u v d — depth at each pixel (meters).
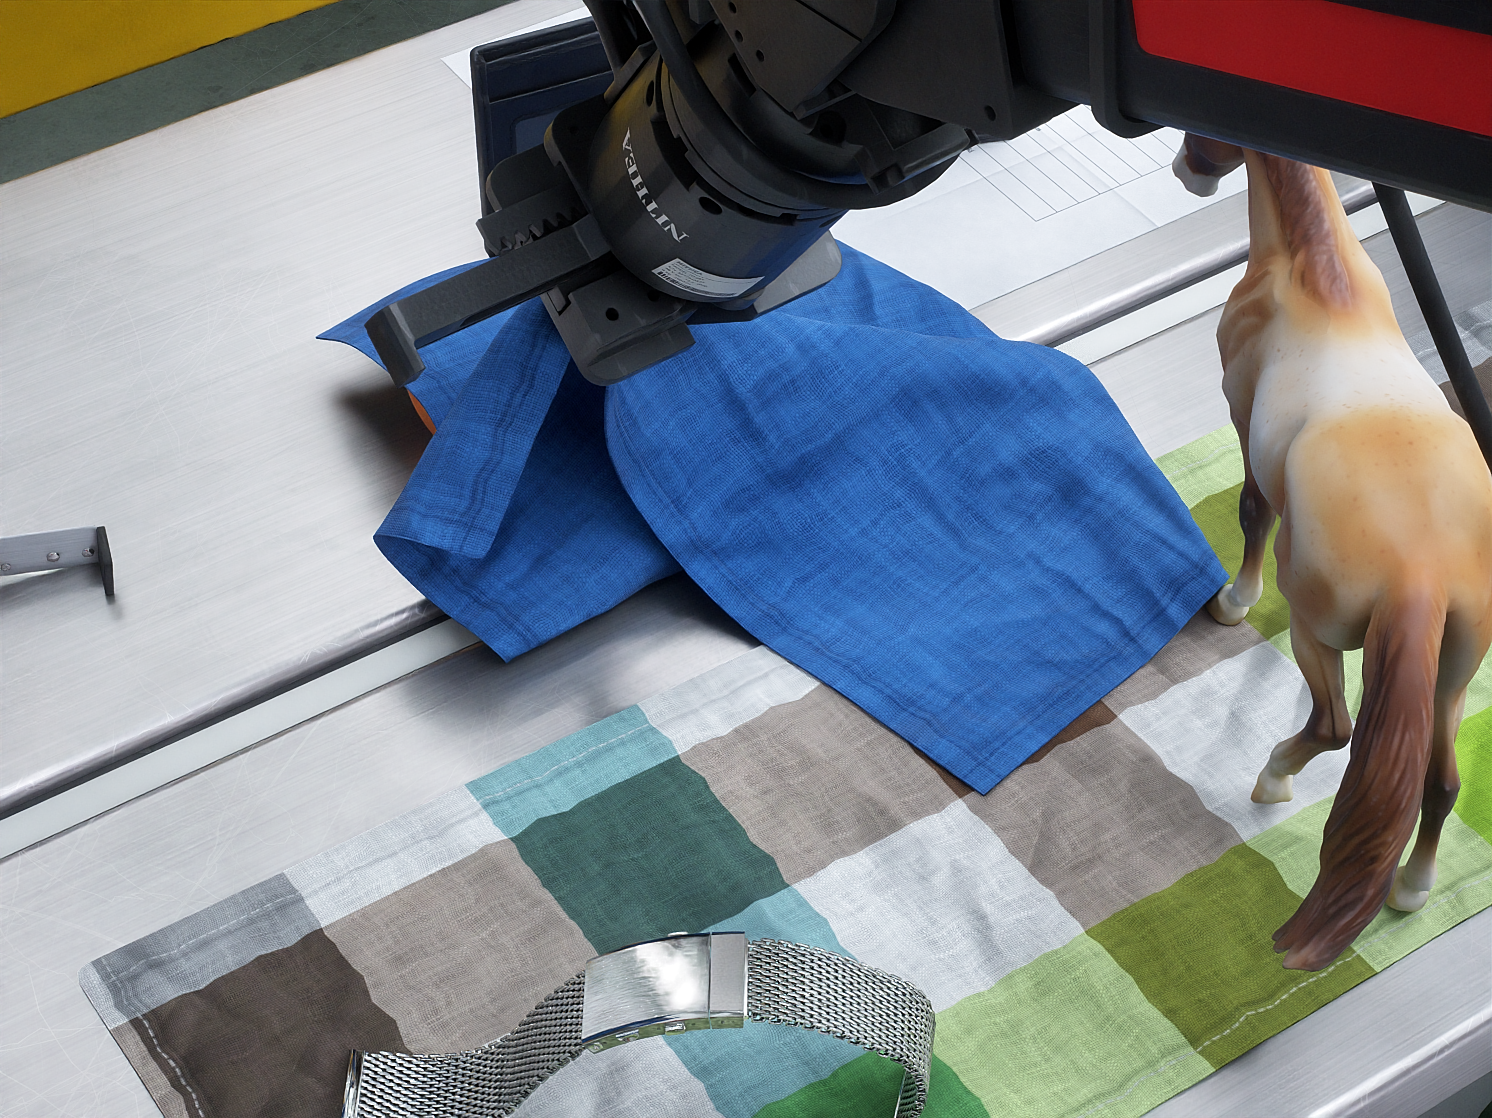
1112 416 0.831
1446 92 0.434
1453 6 0.424
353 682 0.790
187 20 1.010
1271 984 0.710
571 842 0.742
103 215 0.930
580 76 0.882
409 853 0.739
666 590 0.809
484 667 0.787
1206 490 0.838
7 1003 0.705
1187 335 0.889
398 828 0.745
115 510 0.831
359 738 0.768
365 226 0.926
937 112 0.535
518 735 0.769
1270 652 0.791
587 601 0.789
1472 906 0.728
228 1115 0.681
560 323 0.698
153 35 1.005
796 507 0.809
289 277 0.907
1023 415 0.826
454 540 0.768
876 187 0.594
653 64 0.638
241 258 0.914
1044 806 0.750
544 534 0.798
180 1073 0.690
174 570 0.813
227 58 2.378
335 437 0.854
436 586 0.796
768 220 0.634
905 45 0.534
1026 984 0.709
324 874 0.734
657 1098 0.685
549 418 0.805
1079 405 0.830
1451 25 0.426
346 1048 0.695
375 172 0.947
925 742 0.765
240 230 0.924
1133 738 0.767
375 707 0.776
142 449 0.850
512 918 0.724
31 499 0.834
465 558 0.798
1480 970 0.715
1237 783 0.757
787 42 0.553
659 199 0.647
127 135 2.301
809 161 0.600
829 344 0.814
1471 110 0.432
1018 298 0.902
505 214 0.684
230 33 1.023
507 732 0.770
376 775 0.759
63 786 0.764
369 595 0.807
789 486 0.809
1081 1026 0.701
